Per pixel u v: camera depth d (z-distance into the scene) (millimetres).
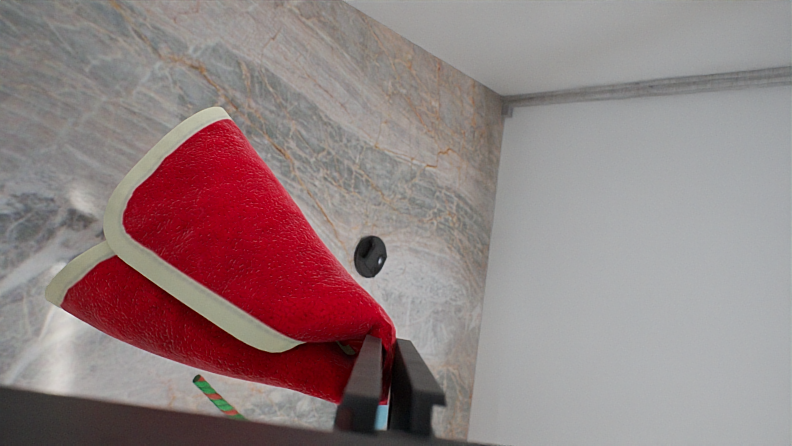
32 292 335
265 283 125
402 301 686
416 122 667
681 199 671
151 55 381
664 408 671
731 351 621
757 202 611
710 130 652
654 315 687
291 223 143
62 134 339
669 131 687
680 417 657
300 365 125
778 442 583
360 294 128
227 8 427
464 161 782
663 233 685
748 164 620
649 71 653
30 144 325
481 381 881
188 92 407
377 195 618
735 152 631
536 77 734
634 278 708
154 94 386
